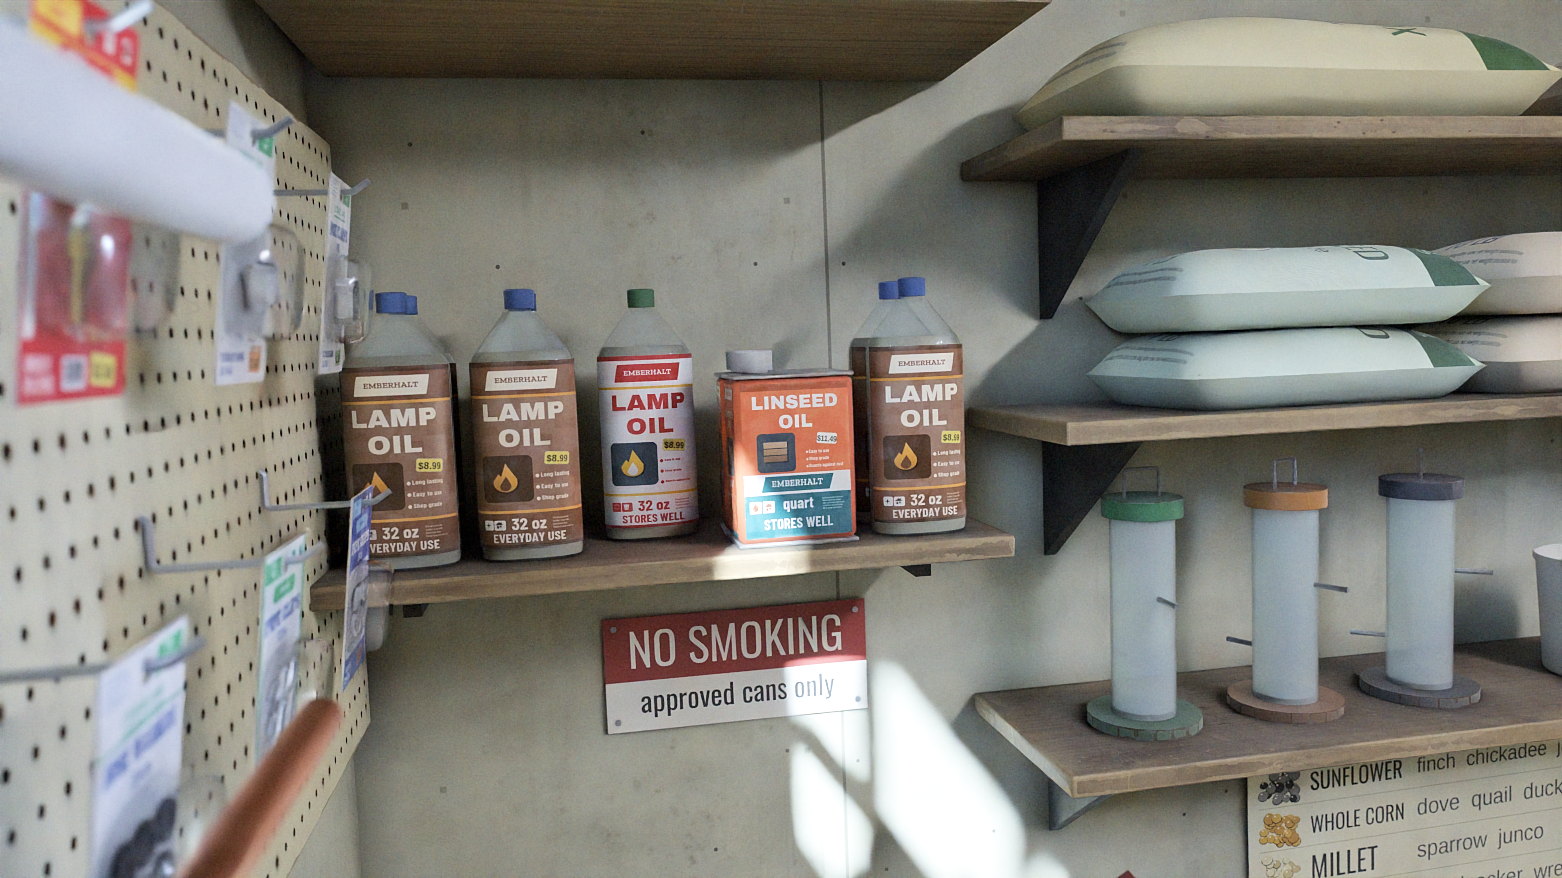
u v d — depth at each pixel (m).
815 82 1.234
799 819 1.296
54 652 0.487
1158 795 1.383
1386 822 1.444
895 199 1.262
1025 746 1.171
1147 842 1.385
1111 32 1.296
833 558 1.030
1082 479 1.212
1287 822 1.415
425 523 0.996
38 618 0.474
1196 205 1.333
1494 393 1.195
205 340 0.710
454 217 1.172
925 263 1.274
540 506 1.017
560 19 0.963
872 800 1.311
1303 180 1.357
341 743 1.033
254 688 0.774
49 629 0.483
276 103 0.921
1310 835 1.423
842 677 1.287
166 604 0.620
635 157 1.203
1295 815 1.417
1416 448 1.416
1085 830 1.367
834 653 1.283
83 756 0.509
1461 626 1.449
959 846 1.337
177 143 0.312
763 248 1.237
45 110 0.234
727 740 1.272
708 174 1.219
